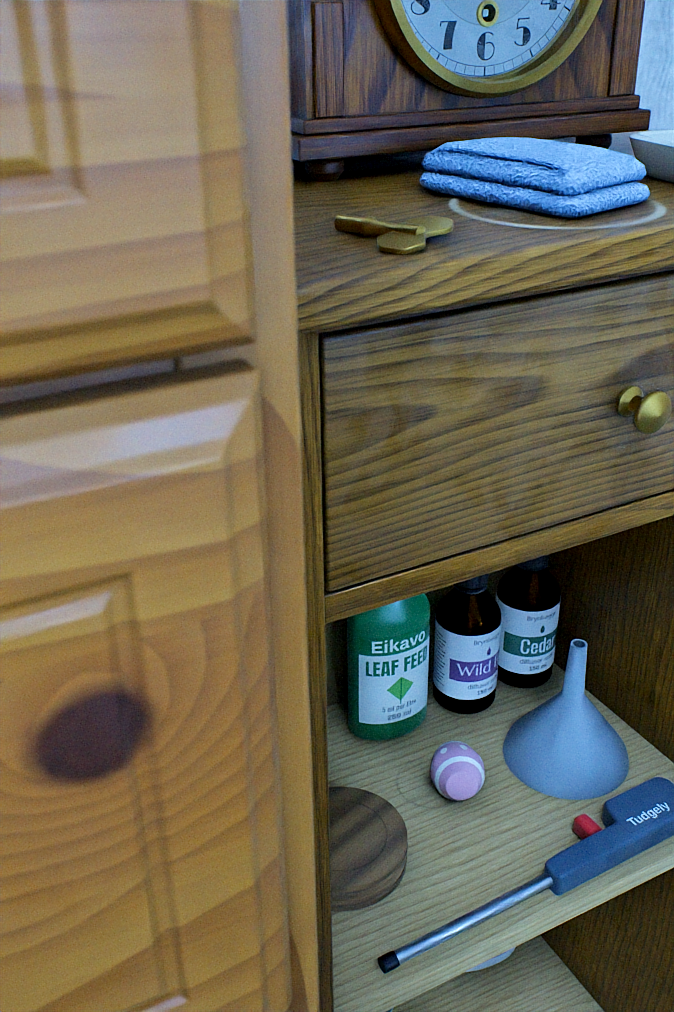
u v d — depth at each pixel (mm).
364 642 785
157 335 201
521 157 475
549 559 893
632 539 788
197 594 228
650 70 787
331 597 469
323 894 554
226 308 205
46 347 191
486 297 419
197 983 284
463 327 438
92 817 241
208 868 267
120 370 218
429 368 438
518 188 475
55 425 203
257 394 223
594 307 468
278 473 248
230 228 199
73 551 209
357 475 445
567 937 1017
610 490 527
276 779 274
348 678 816
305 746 293
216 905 274
